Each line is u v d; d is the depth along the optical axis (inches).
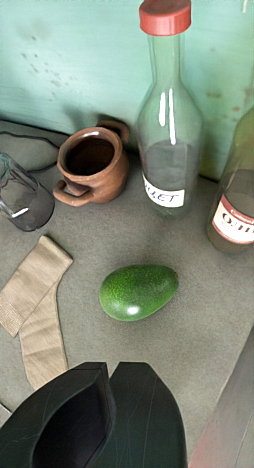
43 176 17.44
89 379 4.12
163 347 12.12
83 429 3.66
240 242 11.05
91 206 15.81
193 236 13.95
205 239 13.76
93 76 11.77
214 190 14.71
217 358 11.39
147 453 2.33
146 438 2.53
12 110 19.02
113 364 12.22
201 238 13.82
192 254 13.60
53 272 14.49
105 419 4.35
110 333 12.85
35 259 15.01
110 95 12.65
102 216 15.42
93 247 14.80
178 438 2.48
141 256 14.09
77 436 3.51
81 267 14.48
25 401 3.34
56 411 3.14
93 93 13.08
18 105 17.83
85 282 14.12
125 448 2.42
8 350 13.38
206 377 11.14
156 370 11.74
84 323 13.28
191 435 10.18
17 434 2.67
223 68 8.08
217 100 9.66
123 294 10.84
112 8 7.73
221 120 10.59
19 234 16.07
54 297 14.02
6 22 10.30
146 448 2.39
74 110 15.45
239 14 6.18
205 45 7.57
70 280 14.32
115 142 13.09
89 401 3.87
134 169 16.23
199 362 11.50
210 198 14.57
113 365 12.20
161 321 12.63
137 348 12.33
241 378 16.55
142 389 3.66
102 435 4.10
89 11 8.19
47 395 3.53
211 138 12.05
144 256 14.06
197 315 12.39
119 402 3.30
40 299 14.05
